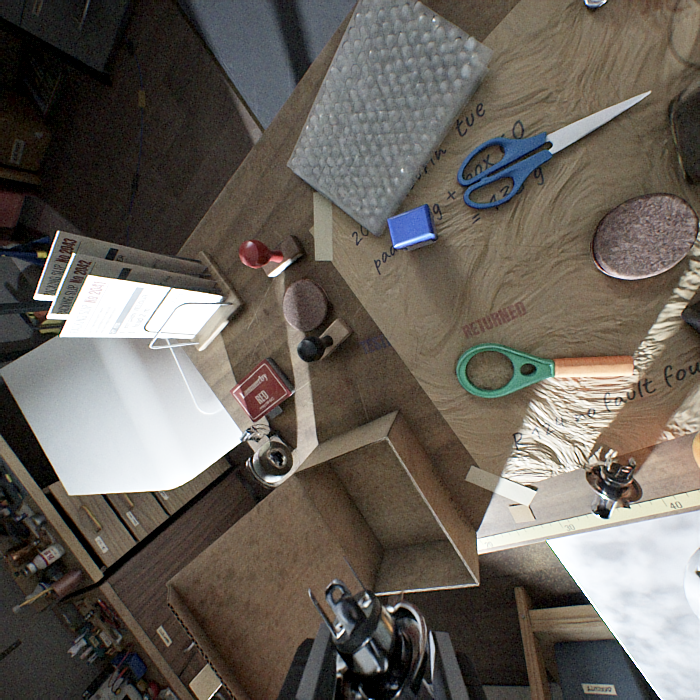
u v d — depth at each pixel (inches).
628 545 15.83
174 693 43.83
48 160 66.48
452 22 9.57
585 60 8.71
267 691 11.35
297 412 16.64
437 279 11.92
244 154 48.98
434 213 11.29
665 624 16.29
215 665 9.67
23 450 60.41
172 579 10.80
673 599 15.76
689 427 10.27
